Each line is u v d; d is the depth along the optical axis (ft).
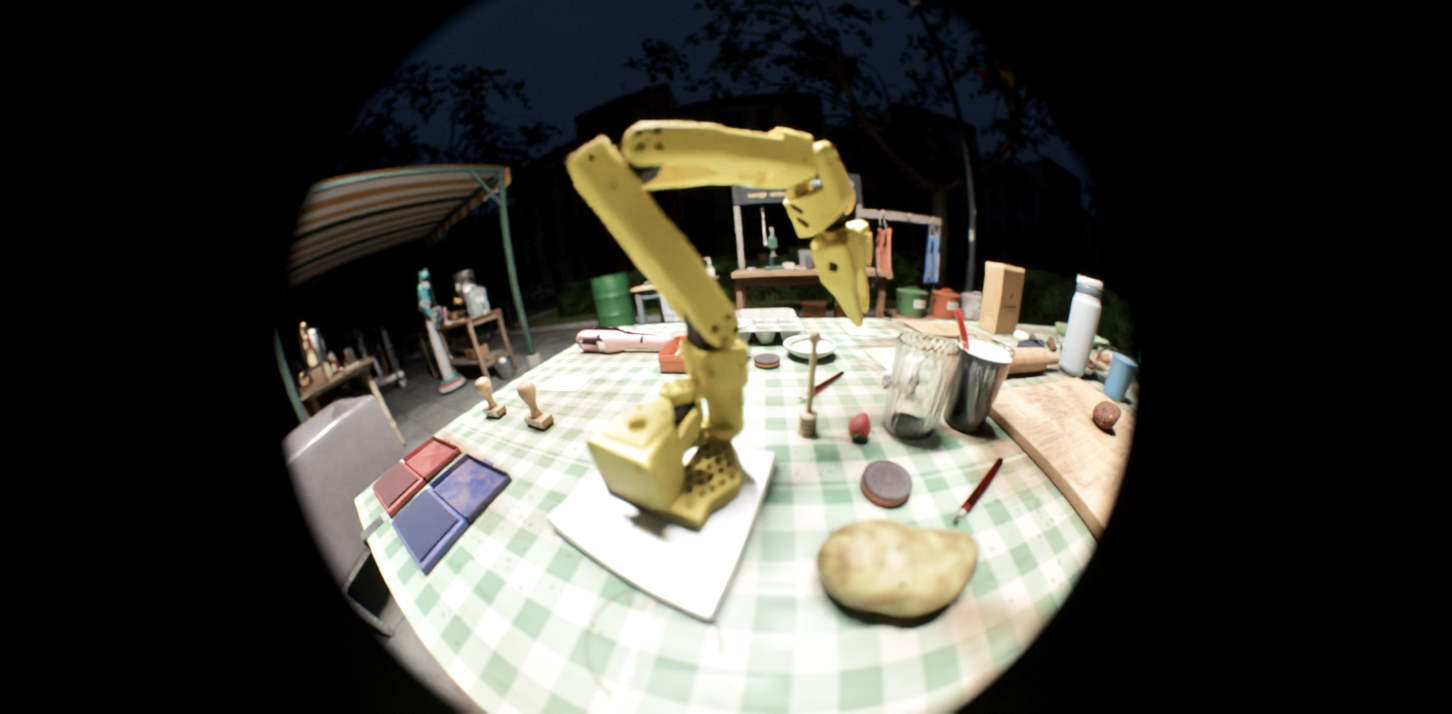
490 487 0.615
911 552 0.256
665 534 0.470
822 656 0.218
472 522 0.475
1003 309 1.312
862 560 0.278
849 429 0.728
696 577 0.373
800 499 0.570
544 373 1.584
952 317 4.810
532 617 0.282
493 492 0.575
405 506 0.436
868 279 4.969
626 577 0.375
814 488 0.594
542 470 0.721
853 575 0.270
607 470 0.463
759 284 5.582
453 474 0.640
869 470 0.564
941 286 14.664
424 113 9.524
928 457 0.579
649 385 1.278
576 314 17.239
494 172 5.745
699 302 0.451
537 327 15.556
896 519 0.439
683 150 0.351
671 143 0.339
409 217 5.017
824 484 0.599
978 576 0.219
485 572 0.347
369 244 4.261
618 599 0.358
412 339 14.090
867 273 4.725
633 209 0.375
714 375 0.532
